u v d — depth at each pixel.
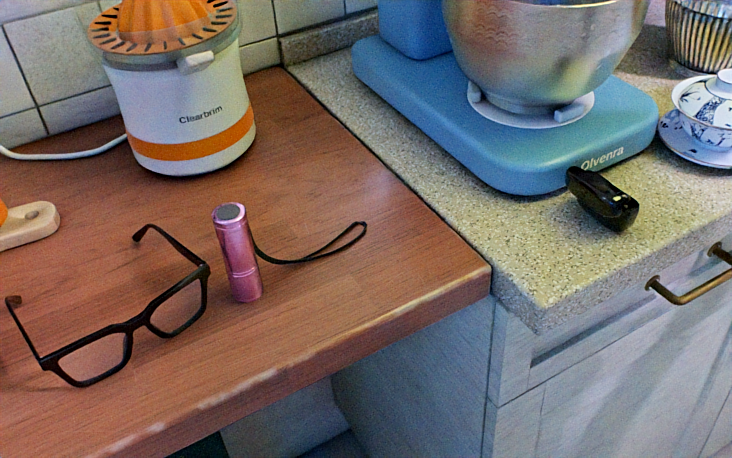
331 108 0.816
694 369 0.962
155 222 0.671
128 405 0.510
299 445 1.442
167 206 0.689
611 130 0.668
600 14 0.567
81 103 0.800
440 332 0.768
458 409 0.807
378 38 0.849
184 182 0.718
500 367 0.668
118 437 0.489
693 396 1.038
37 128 0.790
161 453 0.511
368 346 0.569
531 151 0.649
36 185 0.730
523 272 0.590
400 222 0.649
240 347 0.545
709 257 0.791
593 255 0.601
